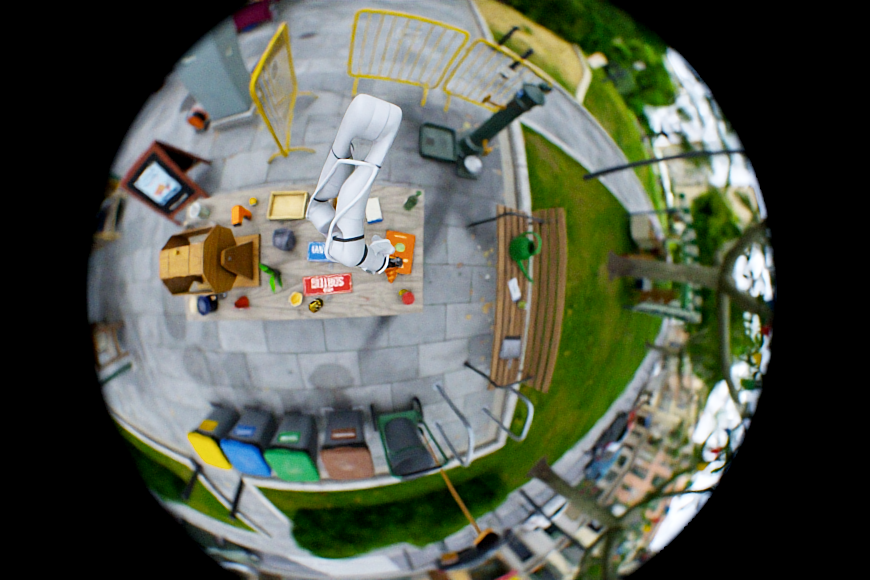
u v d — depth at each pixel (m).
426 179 1.759
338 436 1.283
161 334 0.765
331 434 1.289
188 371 0.959
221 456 0.669
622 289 3.813
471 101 1.669
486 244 2.085
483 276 2.113
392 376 1.860
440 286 1.940
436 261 1.895
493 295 2.192
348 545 0.996
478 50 1.717
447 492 2.139
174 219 0.717
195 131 0.598
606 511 1.222
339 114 1.335
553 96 2.463
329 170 0.377
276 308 0.799
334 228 0.692
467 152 1.740
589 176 2.525
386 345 1.806
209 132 0.734
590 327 3.102
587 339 3.104
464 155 1.799
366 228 0.927
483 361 2.257
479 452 2.369
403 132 1.602
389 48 1.282
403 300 0.927
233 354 1.235
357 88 1.322
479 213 2.013
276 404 1.429
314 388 1.579
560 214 1.423
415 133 1.647
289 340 1.465
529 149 2.062
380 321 1.762
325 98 1.229
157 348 0.713
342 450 1.123
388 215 0.958
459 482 2.364
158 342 0.730
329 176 0.378
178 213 0.787
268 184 1.223
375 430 1.544
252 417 1.178
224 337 1.190
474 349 2.183
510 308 1.734
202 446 0.579
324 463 1.051
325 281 0.876
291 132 1.196
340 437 1.276
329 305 0.902
